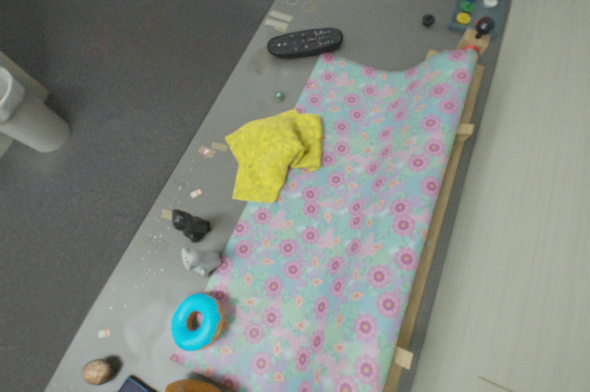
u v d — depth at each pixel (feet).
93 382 1.706
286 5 2.725
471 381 1.298
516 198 1.499
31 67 5.747
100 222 4.813
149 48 5.904
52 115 4.932
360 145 2.267
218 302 1.832
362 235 1.842
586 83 1.297
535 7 2.168
